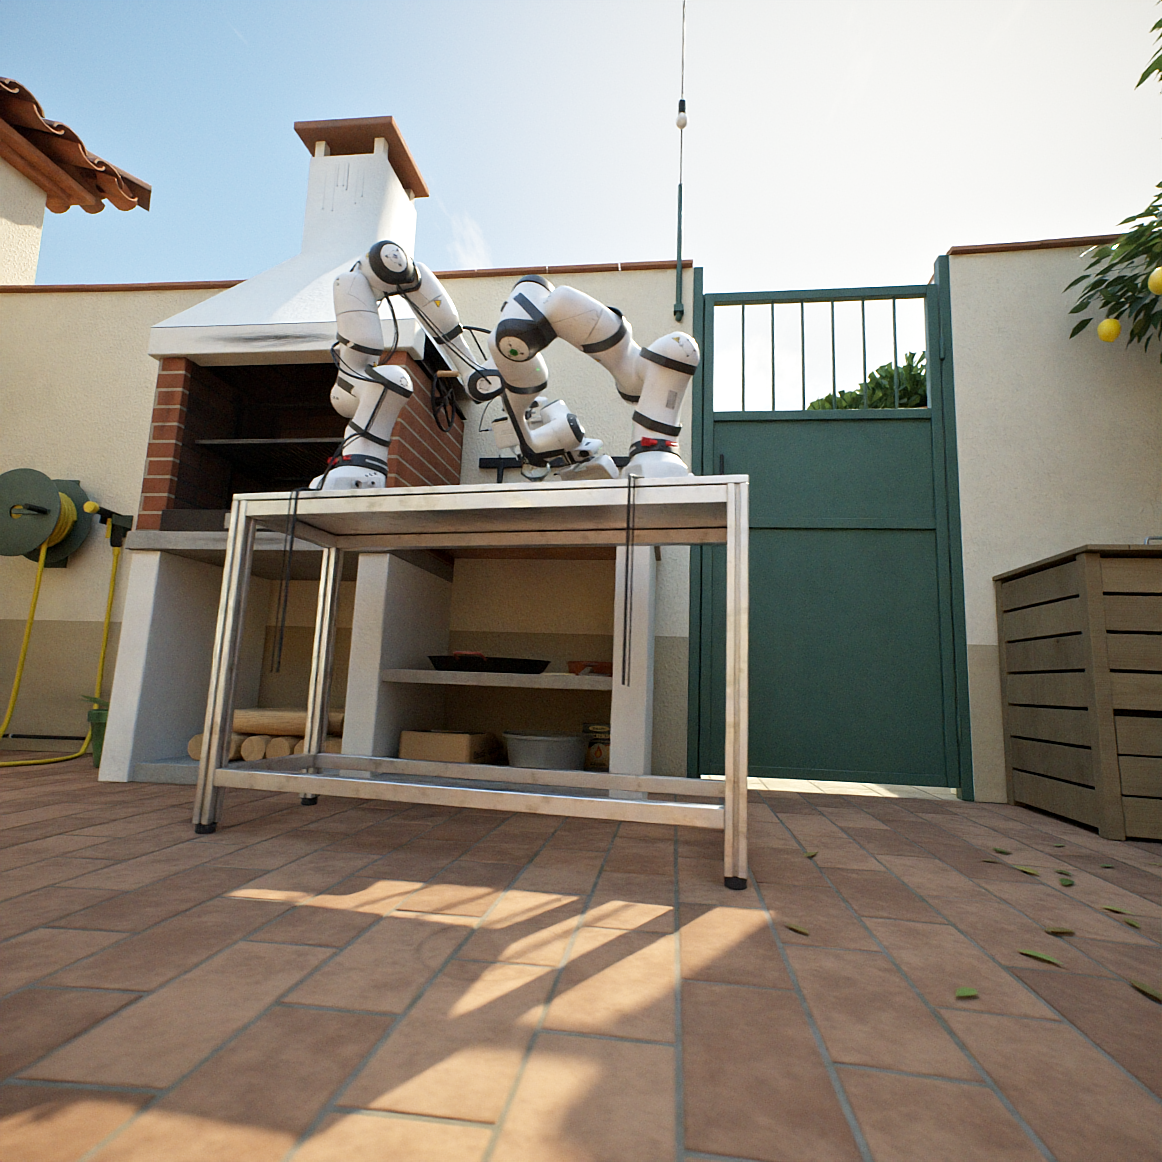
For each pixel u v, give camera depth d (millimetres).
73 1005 688
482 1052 614
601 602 2492
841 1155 501
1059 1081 615
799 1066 611
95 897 1002
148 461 2147
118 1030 642
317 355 2144
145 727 2051
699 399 2563
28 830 1401
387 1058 600
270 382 2680
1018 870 1346
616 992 740
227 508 2377
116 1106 535
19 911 947
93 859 1198
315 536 1747
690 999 730
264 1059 596
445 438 2452
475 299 2757
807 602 2411
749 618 2429
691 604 2447
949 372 2453
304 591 2656
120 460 2860
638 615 1863
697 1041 645
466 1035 642
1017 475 2365
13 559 2852
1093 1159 519
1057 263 2462
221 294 2327
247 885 1070
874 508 2430
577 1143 500
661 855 1353
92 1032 639
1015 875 1306
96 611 2764
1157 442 2321
